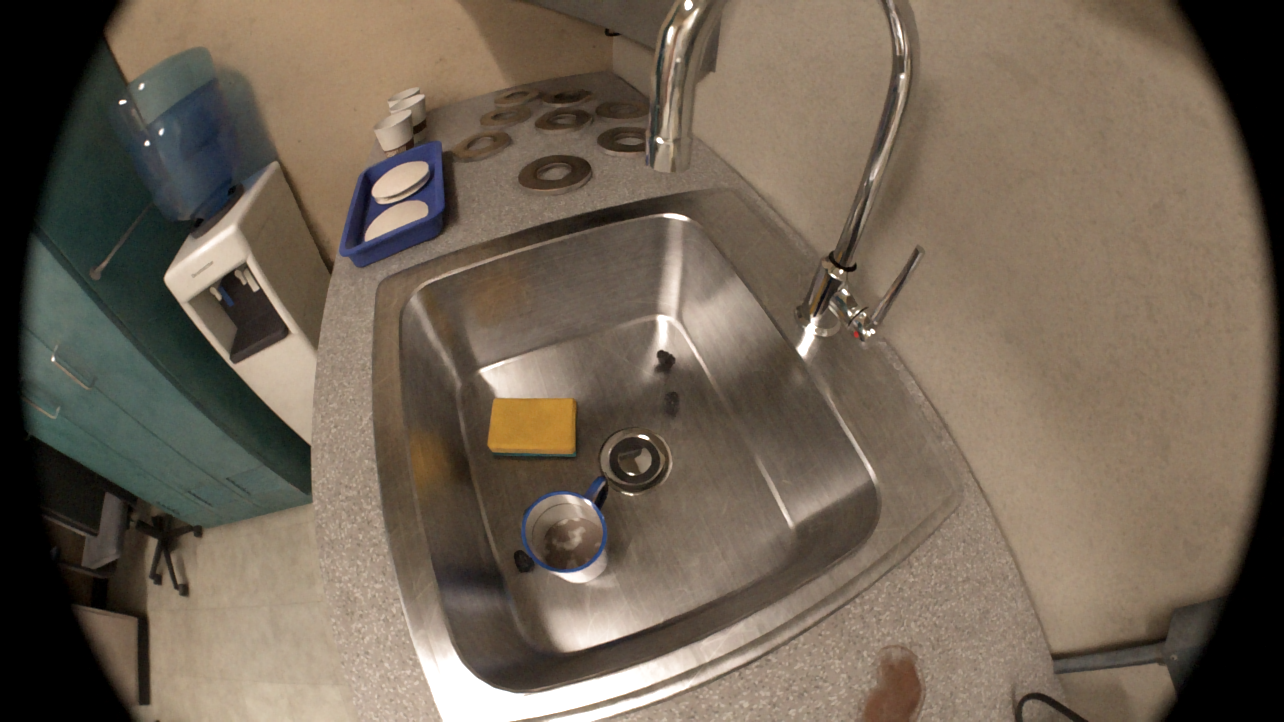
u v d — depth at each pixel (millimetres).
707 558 439
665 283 600
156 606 501
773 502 480
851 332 356
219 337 592
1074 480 197
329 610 218
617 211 517
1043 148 171
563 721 198
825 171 445
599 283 560
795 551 437
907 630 234
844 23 303
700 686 222
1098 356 169
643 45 744
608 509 471
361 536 267
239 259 507
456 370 543
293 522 998
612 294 584
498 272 480
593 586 414
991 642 206
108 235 226
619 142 645
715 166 607
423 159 607
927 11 206
